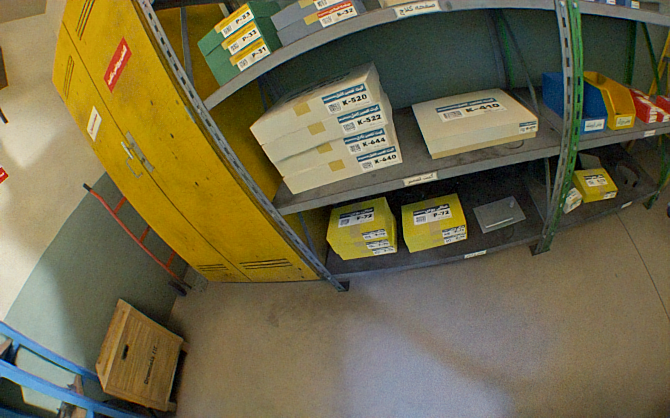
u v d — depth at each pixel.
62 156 0.584
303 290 1.149
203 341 1.083
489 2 0.259
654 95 0.349
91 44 0.245
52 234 0.491
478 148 0.558
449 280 0.903
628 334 0.296
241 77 0.429
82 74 0.308
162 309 1.311
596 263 0.572
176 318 1.313
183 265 1.681
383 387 0.677
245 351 0.968
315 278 1.047
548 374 0.428
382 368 0.739
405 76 0.816
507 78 0.702
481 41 0.643
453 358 0.665
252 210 0.763
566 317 0.531
